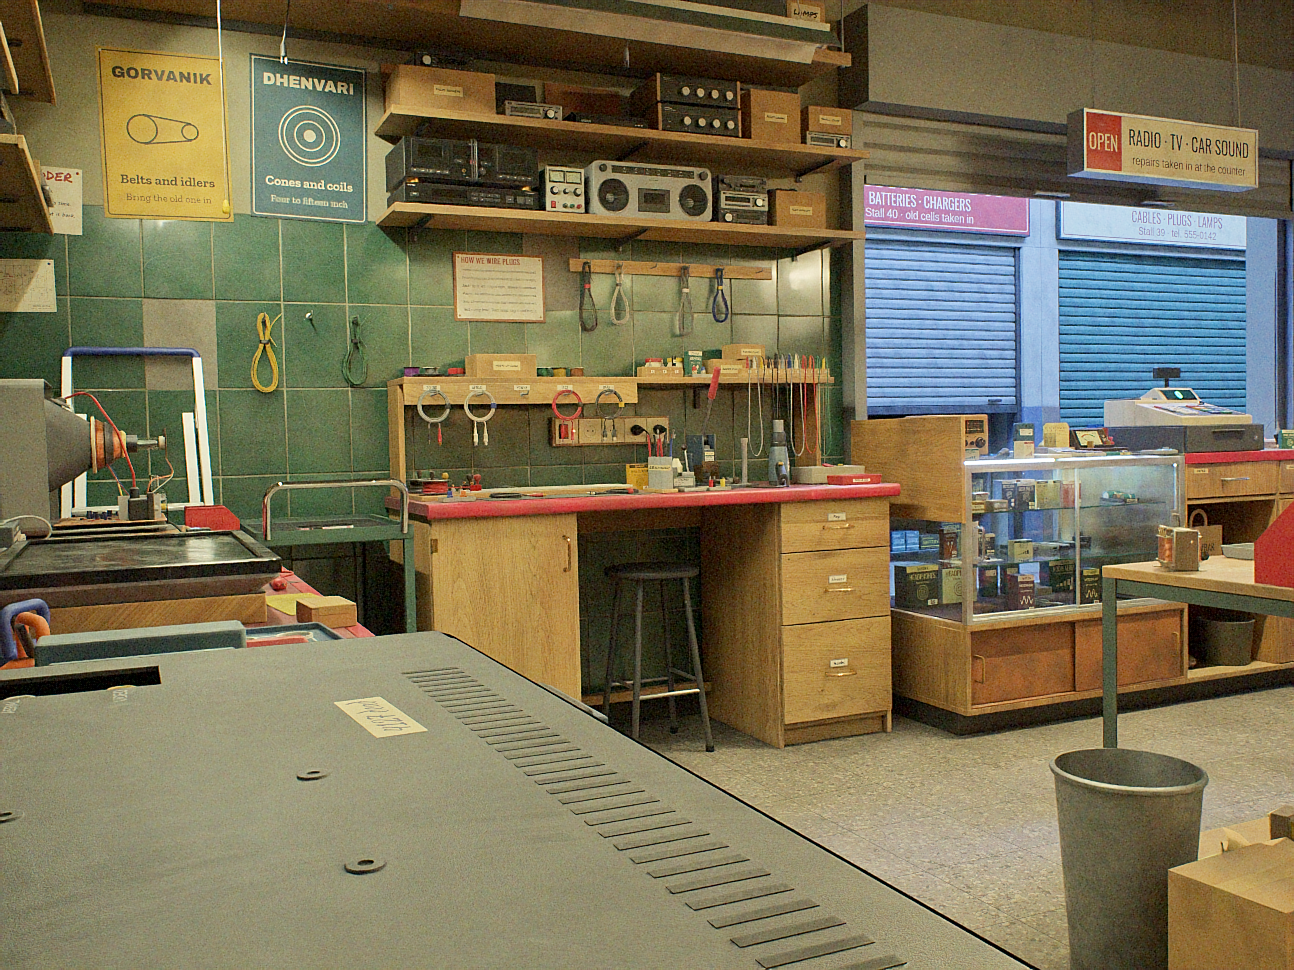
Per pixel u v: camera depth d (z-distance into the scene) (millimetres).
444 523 3232
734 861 325
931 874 2642
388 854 338
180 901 306
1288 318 5416
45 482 2463
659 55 3892
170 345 3457
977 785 3296
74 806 390
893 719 4073
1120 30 4973
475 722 493
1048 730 3878
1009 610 4011
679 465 3769
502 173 3571
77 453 2574
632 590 4098
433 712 514
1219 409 4372
